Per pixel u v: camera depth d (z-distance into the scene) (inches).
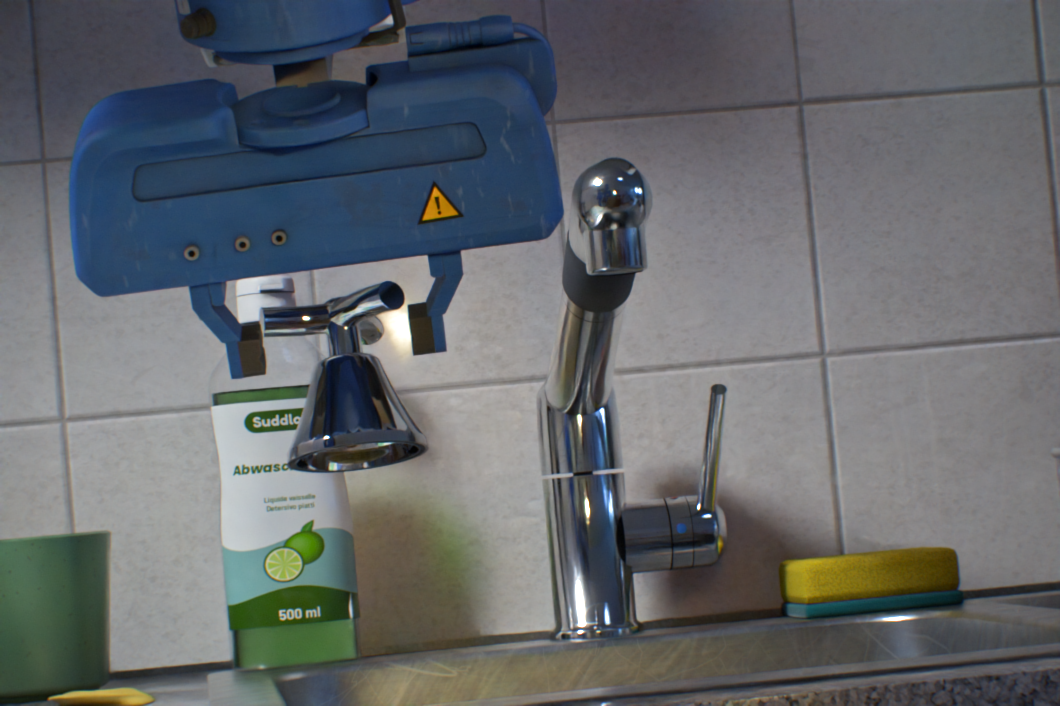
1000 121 69.89
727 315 68.89
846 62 69.56
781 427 68.88
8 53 67.42
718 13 69.29
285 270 47.32
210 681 61.62
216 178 46.77
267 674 62.18
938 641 63.65
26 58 67.46
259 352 48.17
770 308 69.01
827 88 69.47
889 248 69.41
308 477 64.12
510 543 68.02
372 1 45.39
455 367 68.12
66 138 67.45
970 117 69.81
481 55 46.74
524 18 68.78
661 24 69.13
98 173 46.28
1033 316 69.70
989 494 69.33
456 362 68.13
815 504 68.86
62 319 67.20
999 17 70.03
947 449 69.28
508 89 46.43
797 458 68.87
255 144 46.21
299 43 44.88
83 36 67.63
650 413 68.56
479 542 67.94
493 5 68.72
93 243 46.83
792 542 68.75
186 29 44.94
